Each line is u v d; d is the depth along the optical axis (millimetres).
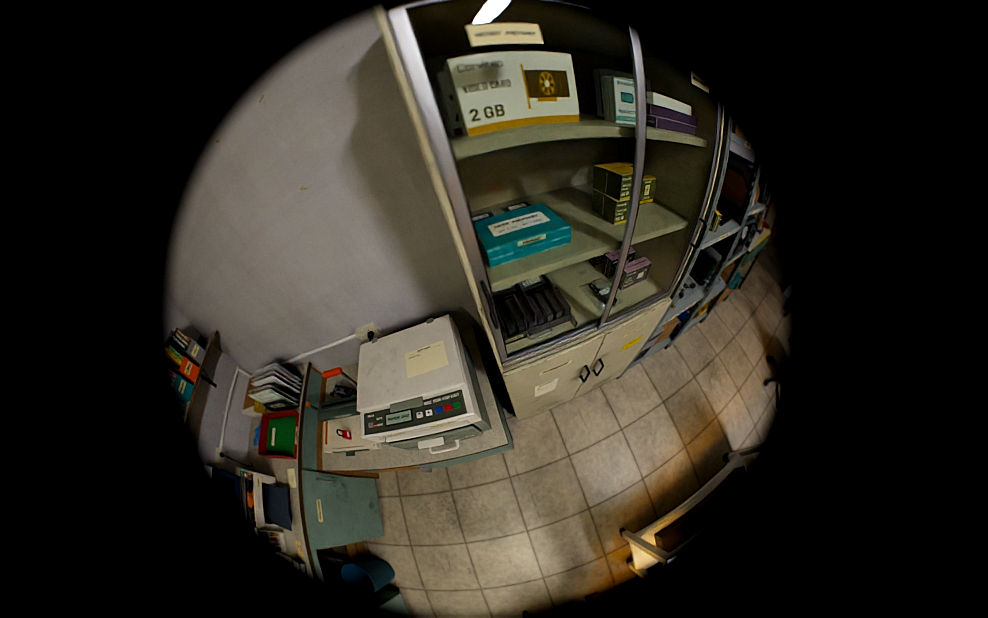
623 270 492
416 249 796
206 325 626
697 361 1175
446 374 665
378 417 629
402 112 446
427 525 960
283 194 479
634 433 1068
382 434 592
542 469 1106
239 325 734
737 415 744
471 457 976
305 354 1006
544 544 761
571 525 807
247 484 460
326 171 495
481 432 776
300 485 590
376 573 567
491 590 569
